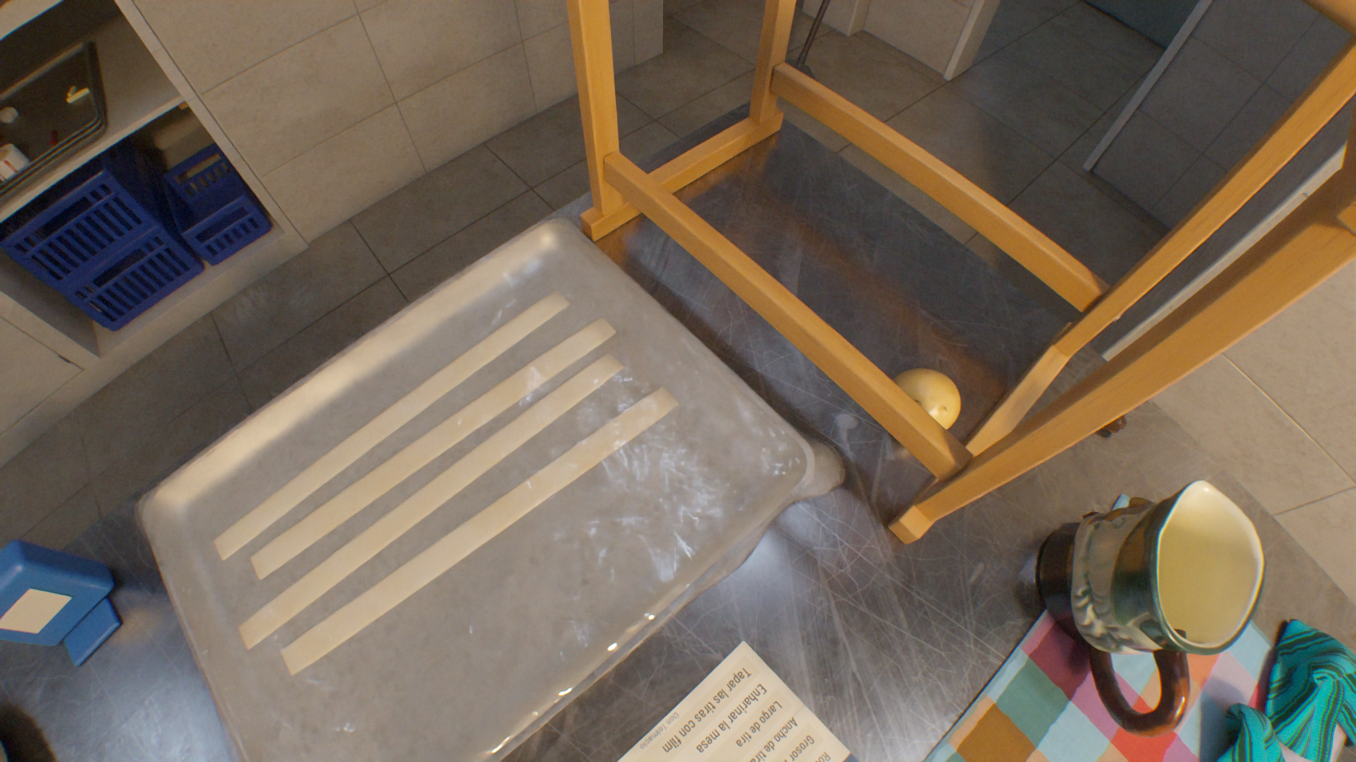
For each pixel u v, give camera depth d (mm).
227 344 1475
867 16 2081
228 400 1390
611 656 304
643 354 419
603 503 367
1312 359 631
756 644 327
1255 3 1059
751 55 2042
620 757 299
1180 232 272
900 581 341
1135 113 1508
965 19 1778
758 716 307
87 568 322
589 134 390
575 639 327
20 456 1316
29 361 1203
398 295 1534
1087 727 290
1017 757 287
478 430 393
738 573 347
